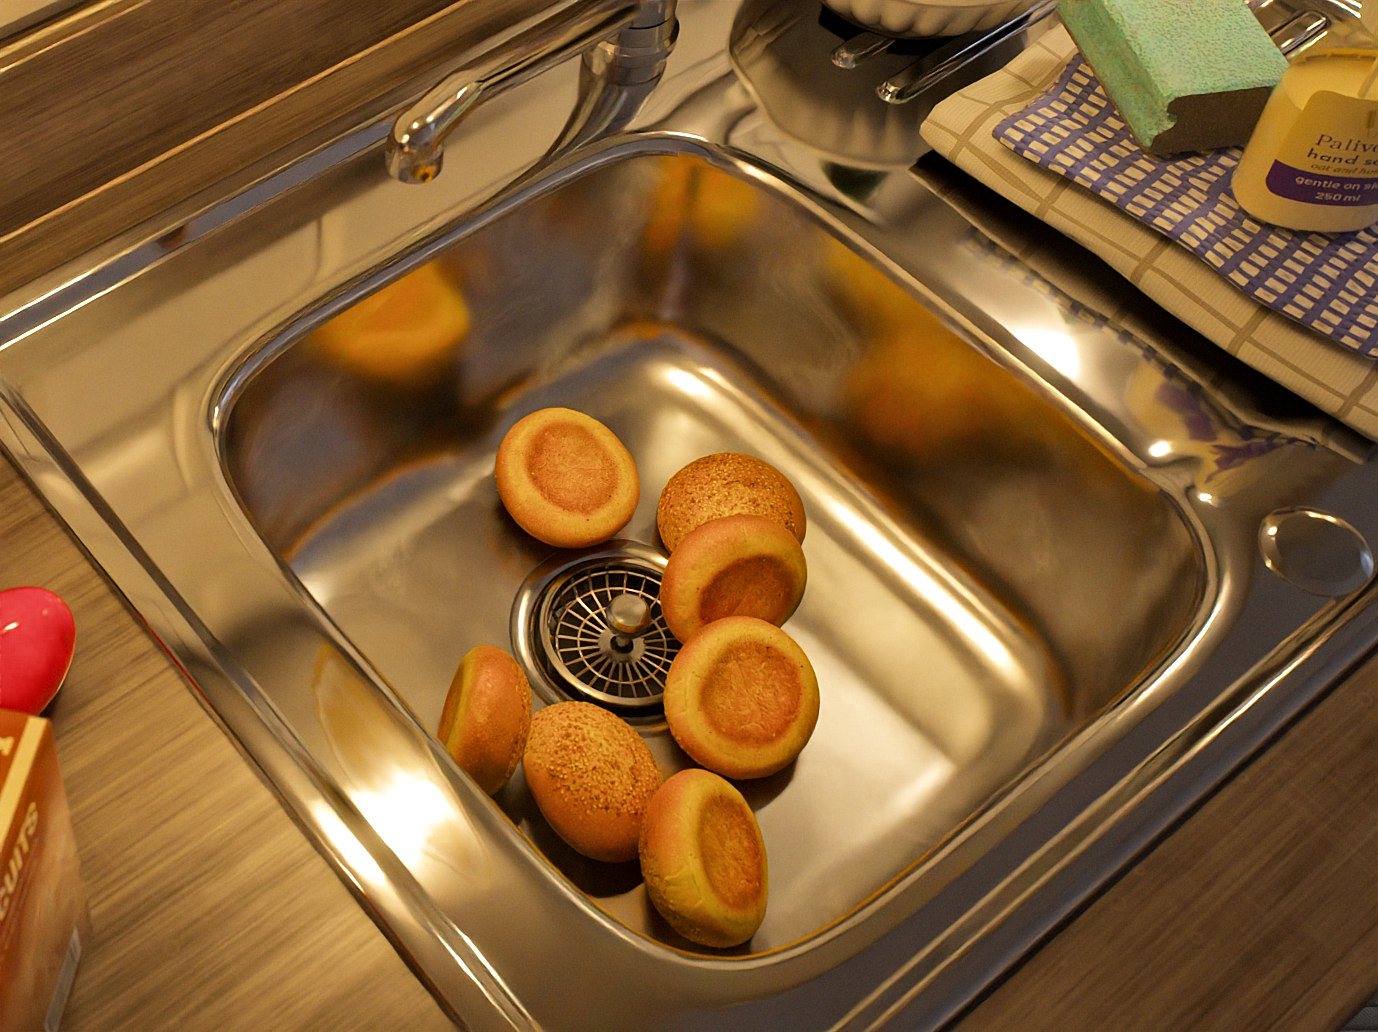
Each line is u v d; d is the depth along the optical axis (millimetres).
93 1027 691
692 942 869
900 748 930
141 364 895
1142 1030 684
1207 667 782
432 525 1018
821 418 1026
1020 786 751
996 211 959
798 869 890
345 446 993
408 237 944
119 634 797
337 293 923
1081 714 911
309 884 725
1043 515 923
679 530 988
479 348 1019
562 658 977
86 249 939
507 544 1011
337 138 978
